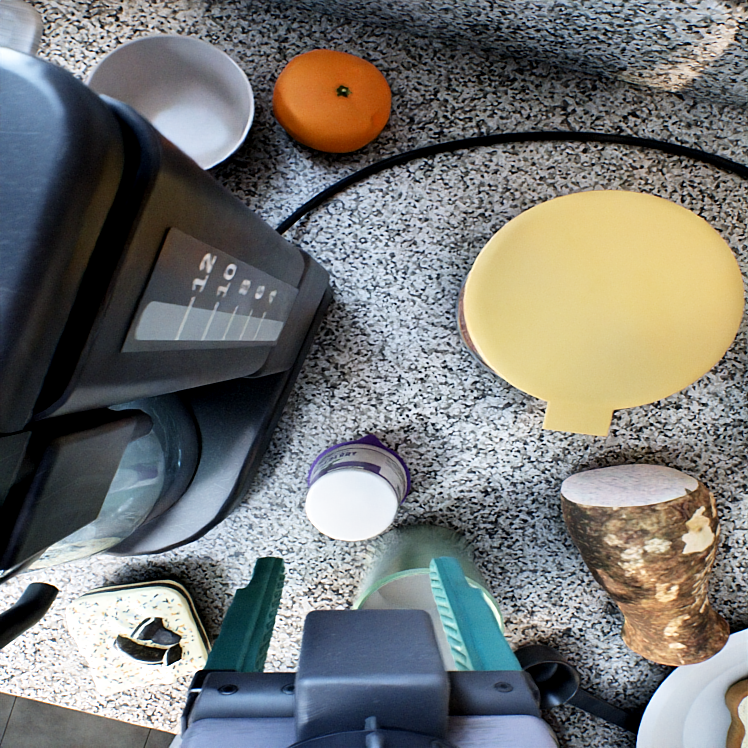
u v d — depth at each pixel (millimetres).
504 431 436
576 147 417
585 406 326
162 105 413
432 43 414
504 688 163
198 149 416
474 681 167
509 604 447
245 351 250
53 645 461
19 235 103
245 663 190
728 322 319
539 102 415
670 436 432
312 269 312
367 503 374
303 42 416
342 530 376
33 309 106
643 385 325
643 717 433
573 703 430
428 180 422
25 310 105
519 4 350
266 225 218
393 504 374
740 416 429
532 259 321
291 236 428
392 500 374
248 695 159
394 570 354
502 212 422
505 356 325
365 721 134
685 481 377
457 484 440
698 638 386
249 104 375
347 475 373
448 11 375
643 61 379
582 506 371
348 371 435
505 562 444
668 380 323
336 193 425
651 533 353
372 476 373
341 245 428
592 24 353
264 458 443
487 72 414
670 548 353
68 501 157
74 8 419
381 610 167
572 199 316
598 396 325
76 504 162
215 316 192
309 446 441
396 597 443
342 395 437
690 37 344
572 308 323
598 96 413
